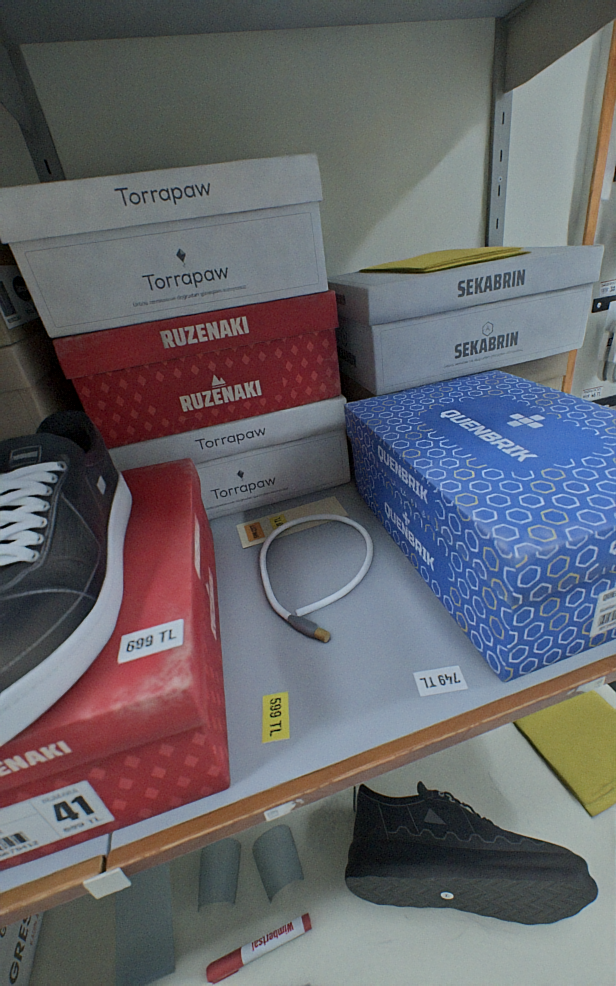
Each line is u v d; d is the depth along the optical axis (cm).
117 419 53.1
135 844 28.5
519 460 39.0
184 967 56.4
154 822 30.0
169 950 58.0
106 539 34.1
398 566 49.2
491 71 67.9
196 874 64.7
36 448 32.8
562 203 80.3
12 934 56.3
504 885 52.0
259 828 68.8
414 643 39.9
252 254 49.0
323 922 58.4
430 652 38.8
